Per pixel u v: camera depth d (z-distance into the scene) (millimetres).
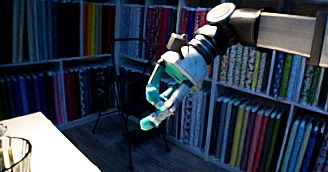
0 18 1529
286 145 1672
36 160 419
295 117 1722
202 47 412
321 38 286
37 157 428
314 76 1413
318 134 1484
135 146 2109
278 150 1928
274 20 348
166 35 2103
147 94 368
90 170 424
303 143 1503
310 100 1451
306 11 1631
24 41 1810
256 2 1843
